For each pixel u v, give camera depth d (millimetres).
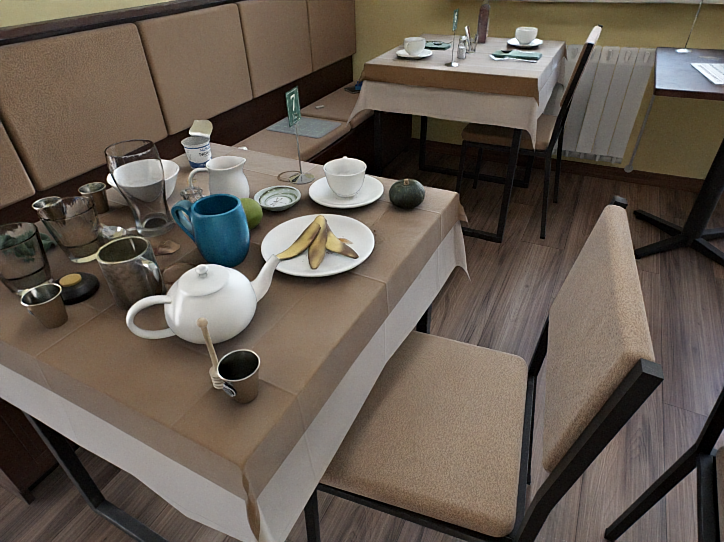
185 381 602
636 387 487
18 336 679
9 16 1324
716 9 2157
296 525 1190
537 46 2175
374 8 2814
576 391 606
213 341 627
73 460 1106
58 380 645
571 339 700
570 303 770
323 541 1157
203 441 531
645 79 2306
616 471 1288
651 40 2315
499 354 1024
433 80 1910
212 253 766
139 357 639
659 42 2306
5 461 1146
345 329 673
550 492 631
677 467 929
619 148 2518
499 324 1766
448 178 2803
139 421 579
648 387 482
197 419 555
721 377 1544
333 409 693
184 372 615
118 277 680
